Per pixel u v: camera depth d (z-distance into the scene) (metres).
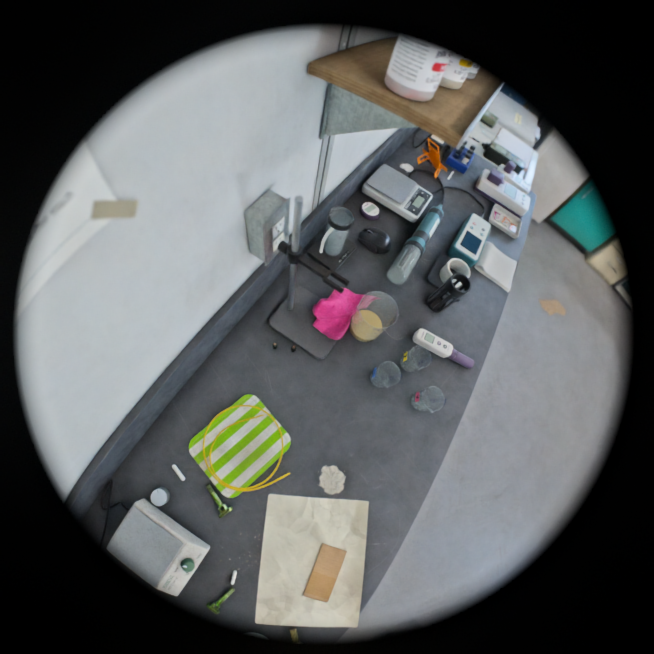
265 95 0.312
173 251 0.352
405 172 0.945
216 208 0.377
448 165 1.006
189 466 0.537
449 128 0.308
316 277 0.736
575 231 2.214
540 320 1.955
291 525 0.527
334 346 0.676
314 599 0.481
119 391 0.416
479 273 0.831
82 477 0.420
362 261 0.777
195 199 0.330
